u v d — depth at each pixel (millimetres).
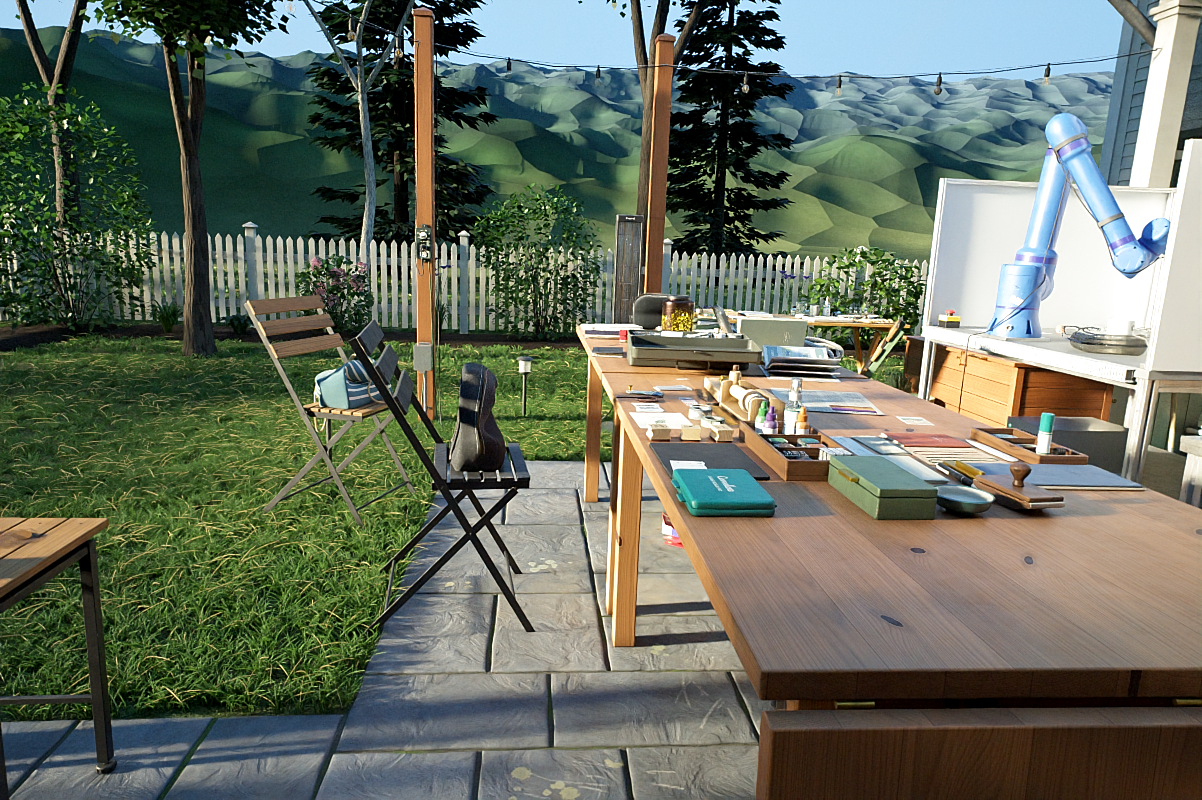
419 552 2746
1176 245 2334
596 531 3014
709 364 2148
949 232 3671
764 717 629
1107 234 3014
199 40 6077
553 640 2171
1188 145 2288
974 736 627
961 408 4423
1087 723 637
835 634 702
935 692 654
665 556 2794
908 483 1030
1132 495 1163
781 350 2291
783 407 1495
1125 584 838
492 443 2140
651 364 2231
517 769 1635
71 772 1586
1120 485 1188
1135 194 3722
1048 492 1067
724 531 947
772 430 1349
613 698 1905
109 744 1586
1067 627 734
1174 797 652
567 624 2265
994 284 3743
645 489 3567
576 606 2380
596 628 2248
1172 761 646
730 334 2336
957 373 4456
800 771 619
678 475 1098
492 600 2402
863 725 621
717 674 2030
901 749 624
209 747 1674
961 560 886
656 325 3258
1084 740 636
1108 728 636
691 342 2213
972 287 3735
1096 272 3780
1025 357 2946
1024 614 757
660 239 4711
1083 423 3348
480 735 1744
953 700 716
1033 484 1179
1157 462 3453
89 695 1566
